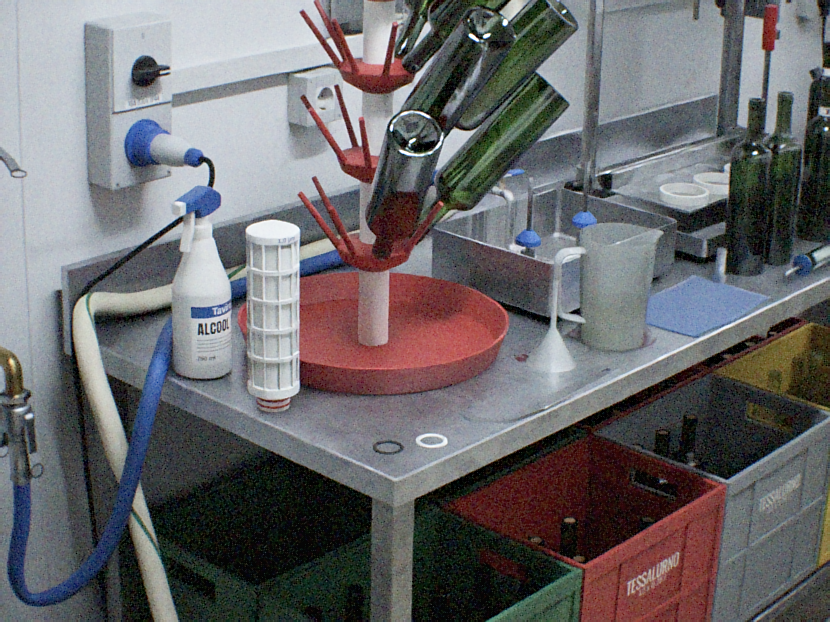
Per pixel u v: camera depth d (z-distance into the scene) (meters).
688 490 2.821
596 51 2.880
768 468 2.882
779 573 3.049
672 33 3.545
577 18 3.275
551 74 3.256
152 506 2.730
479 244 2.582
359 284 2.394
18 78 2.319
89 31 2.374
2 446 2.346
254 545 2.812
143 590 2.623
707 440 3.279
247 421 2.190
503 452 2.171
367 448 2.097
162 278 2.559
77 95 2.406
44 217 2.416
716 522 2.785
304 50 2.704
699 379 3.214
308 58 2.716
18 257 2.398
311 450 2.112
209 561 2.481
